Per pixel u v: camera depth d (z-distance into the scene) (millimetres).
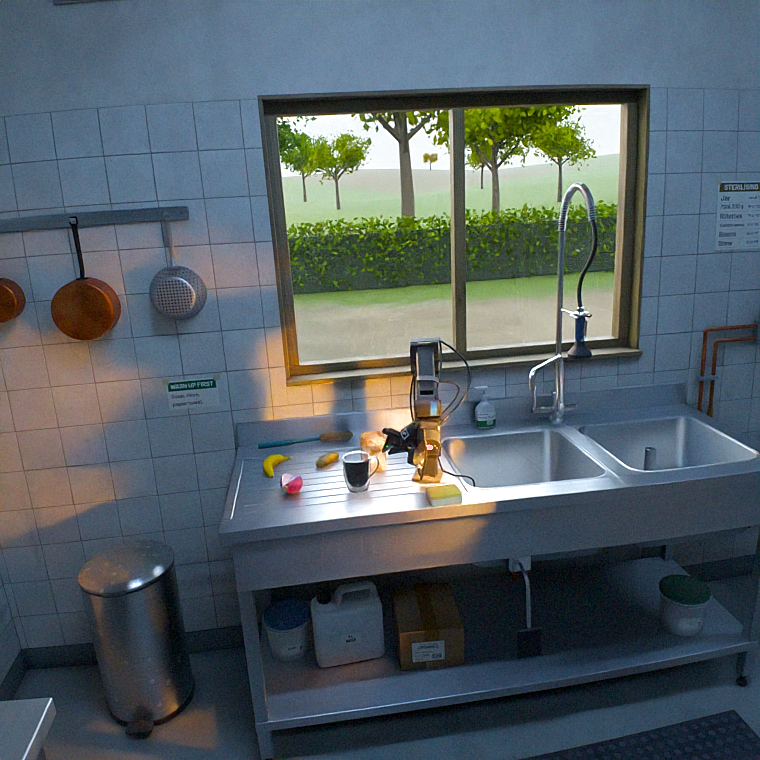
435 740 2015
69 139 1960
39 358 2124
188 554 2382
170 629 2118
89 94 1936
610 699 2125
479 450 2250
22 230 2002
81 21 1876
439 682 2002
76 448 2221
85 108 1945
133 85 1946
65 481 2247
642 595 2366
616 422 2306
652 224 2277
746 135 2233
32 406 2162
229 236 2099
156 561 2094
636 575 2493
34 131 1939
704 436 2230
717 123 2208
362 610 2061
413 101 2121
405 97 2114
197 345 2180
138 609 2013
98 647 2064
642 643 2109
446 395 2349
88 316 2014
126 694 2080
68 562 2328
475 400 2359
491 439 2246
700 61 2146
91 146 1974
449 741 2007
